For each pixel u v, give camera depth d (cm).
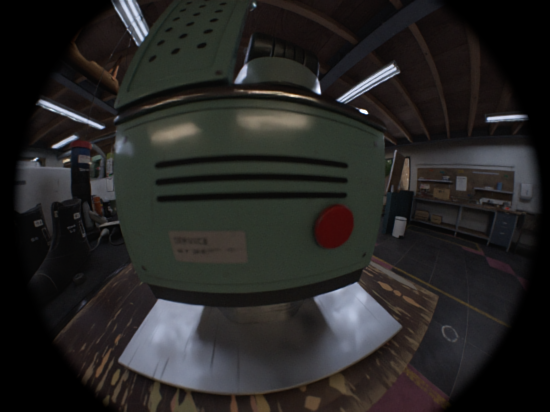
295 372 5.3
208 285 7.6
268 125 6.3
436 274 66.8
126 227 5.3
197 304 8.2
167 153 5.4
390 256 129.7
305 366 5.8
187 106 5.3
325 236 7.5
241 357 6.6
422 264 92.2
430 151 194.0
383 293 14.3
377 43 41.7
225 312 10.7
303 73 9.4
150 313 8.0
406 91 93.8
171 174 5.7
